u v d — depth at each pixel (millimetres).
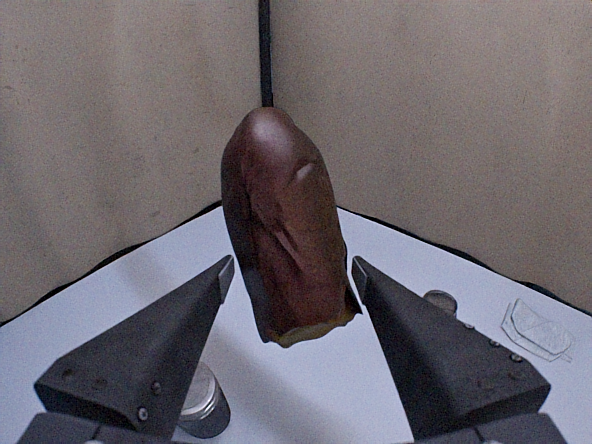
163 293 488
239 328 430
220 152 727
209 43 565
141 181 561
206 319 114
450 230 576
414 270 536
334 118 644
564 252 403
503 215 471
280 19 609
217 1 517
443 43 406
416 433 65
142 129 521
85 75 387
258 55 669
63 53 338
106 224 547
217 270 142
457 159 498
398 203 639
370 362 374
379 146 610
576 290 392
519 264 472
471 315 428
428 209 585
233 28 580
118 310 444
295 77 667
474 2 333
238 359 382
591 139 300
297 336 157
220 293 140
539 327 365
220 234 649
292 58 645
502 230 481
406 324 91
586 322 362
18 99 304
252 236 151
